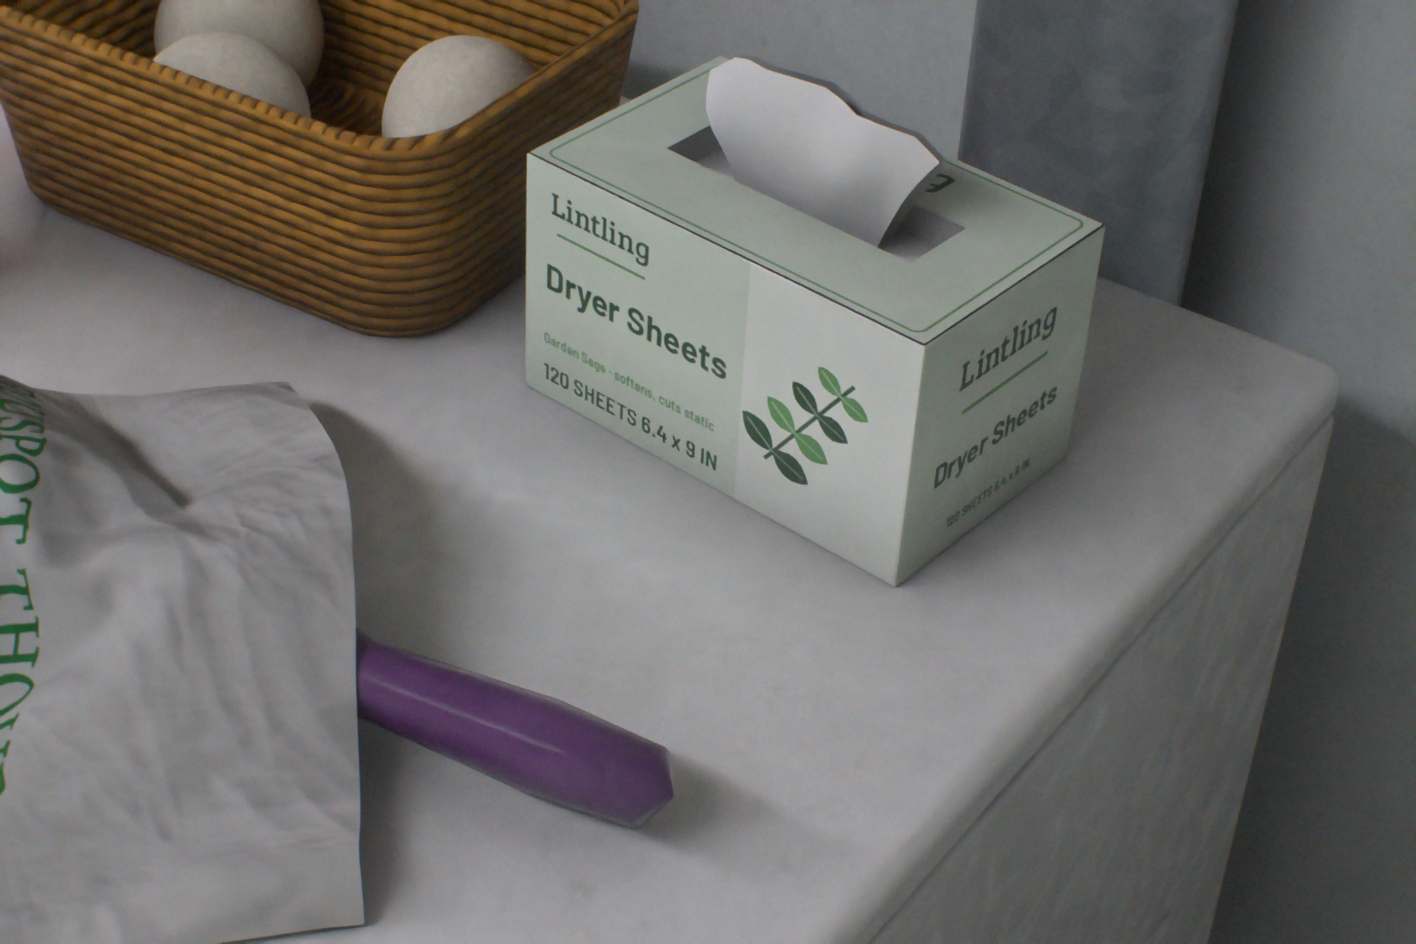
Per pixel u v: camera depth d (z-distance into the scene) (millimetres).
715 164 866
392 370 902
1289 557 974
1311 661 1159
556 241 852
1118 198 985
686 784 740
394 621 792
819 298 782
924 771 750
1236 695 986
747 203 823
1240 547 904
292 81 945
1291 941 1250
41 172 959
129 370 893
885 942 730
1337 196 1036
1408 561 1102
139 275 943
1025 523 850
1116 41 945
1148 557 838
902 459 789
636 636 792
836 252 802
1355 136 1018
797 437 816
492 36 998
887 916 722
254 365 900
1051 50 954
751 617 803
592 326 860
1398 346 1053
